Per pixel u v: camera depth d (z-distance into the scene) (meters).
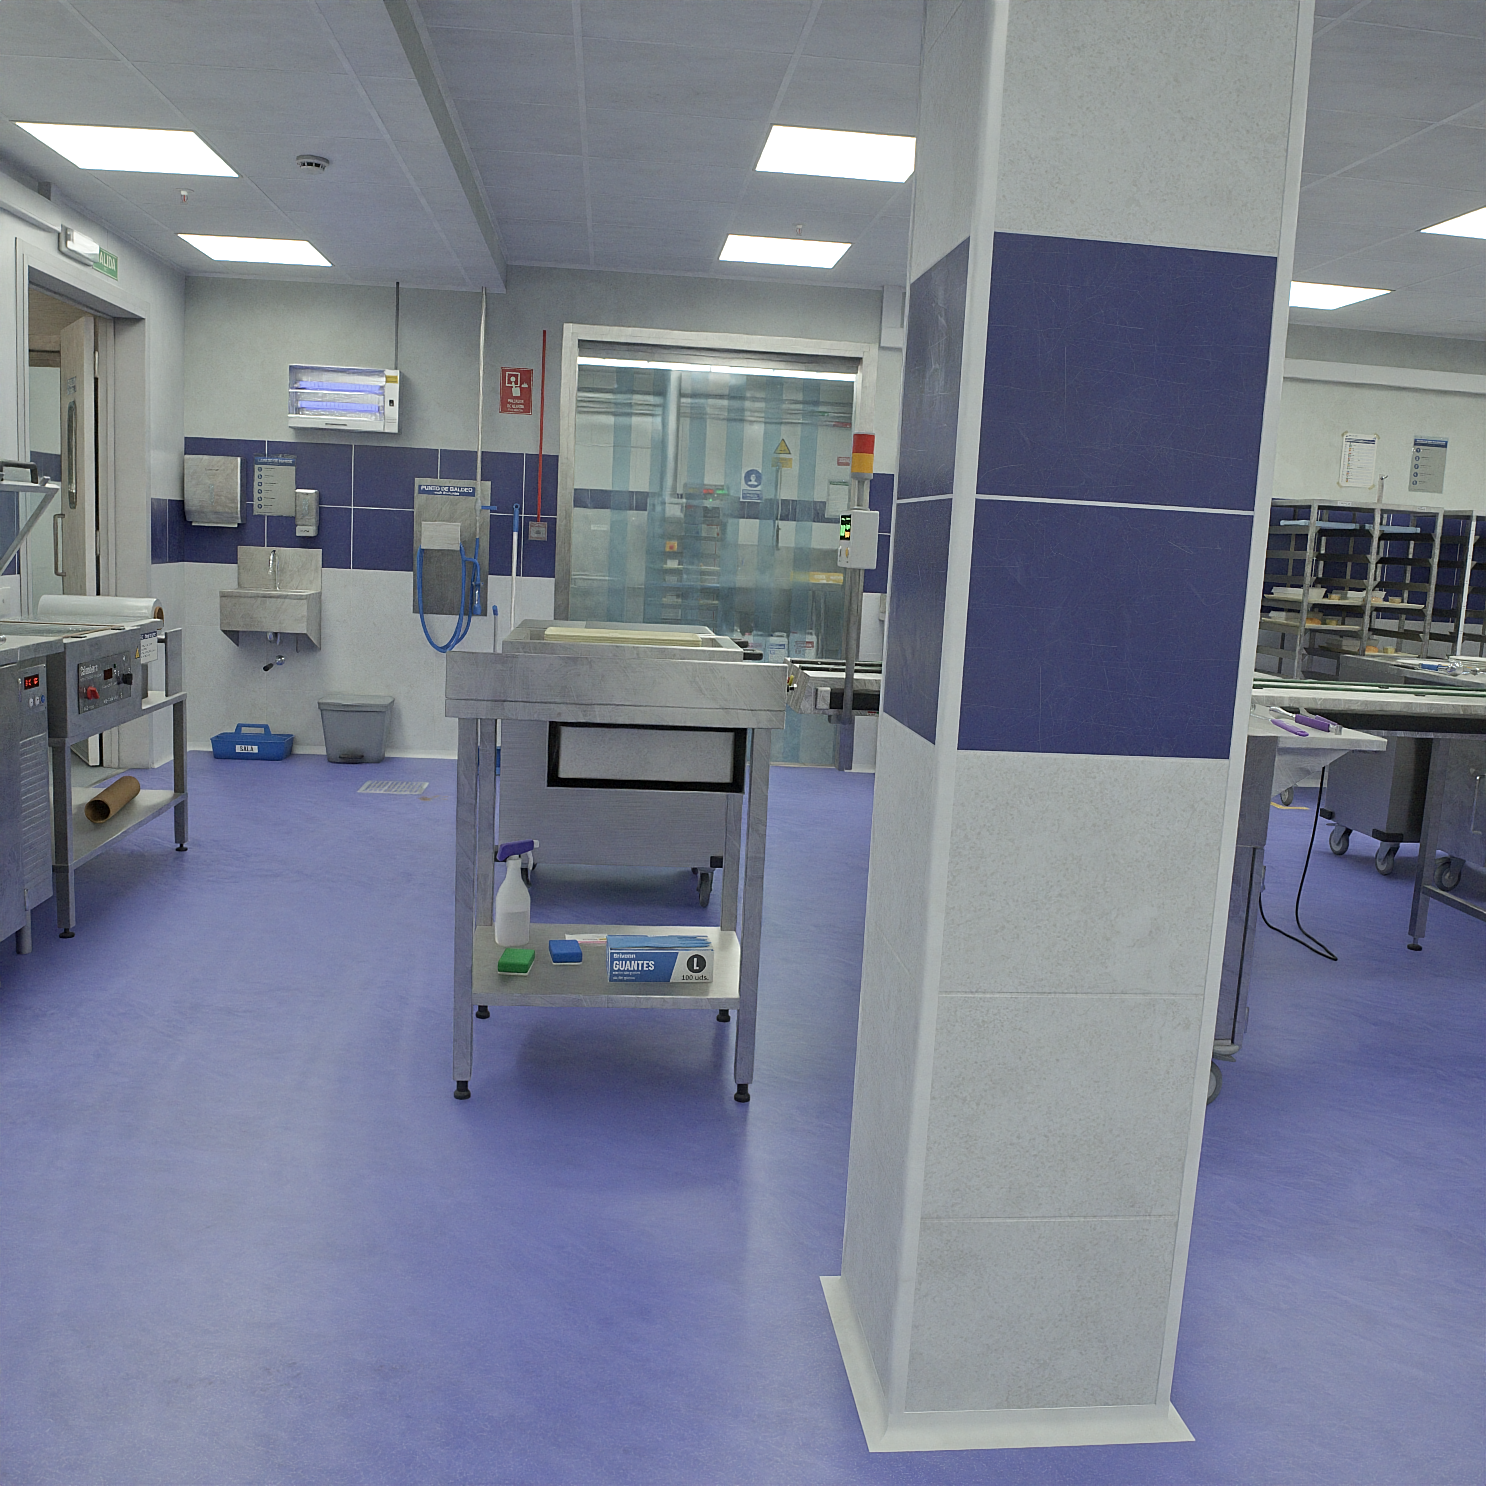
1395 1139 2.993
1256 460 1.740
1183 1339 2.180
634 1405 1.949
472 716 2.823
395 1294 2.200
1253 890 2.977
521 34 3.745
